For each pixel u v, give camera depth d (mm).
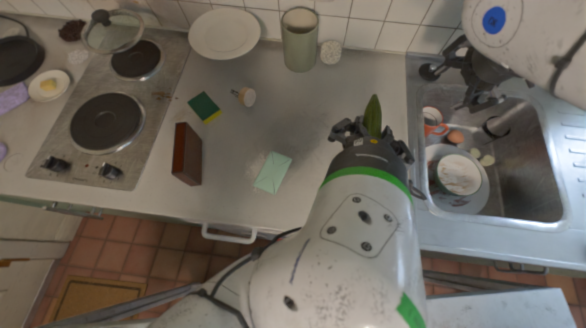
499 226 568
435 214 575
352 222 173
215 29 662
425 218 573
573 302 1301
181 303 203
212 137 638
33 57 709
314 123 656
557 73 164
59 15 786
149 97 677
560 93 175
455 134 796
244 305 198
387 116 667
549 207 616
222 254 1370
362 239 160
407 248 168
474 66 384
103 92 681
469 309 504
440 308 504
